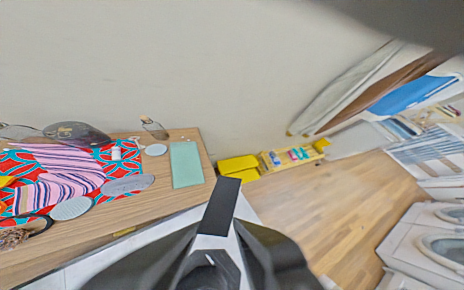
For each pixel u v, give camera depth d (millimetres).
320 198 1211
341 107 410
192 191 269
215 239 319
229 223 86
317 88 394
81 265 238
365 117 613
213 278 243
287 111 486
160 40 169
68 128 211
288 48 235
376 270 965
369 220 1225
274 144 953
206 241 312
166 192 254
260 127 558
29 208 186
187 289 217
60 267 498
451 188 1619
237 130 516
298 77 320
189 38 177
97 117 256
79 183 213
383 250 1012
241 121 453
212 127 433
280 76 298
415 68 336
